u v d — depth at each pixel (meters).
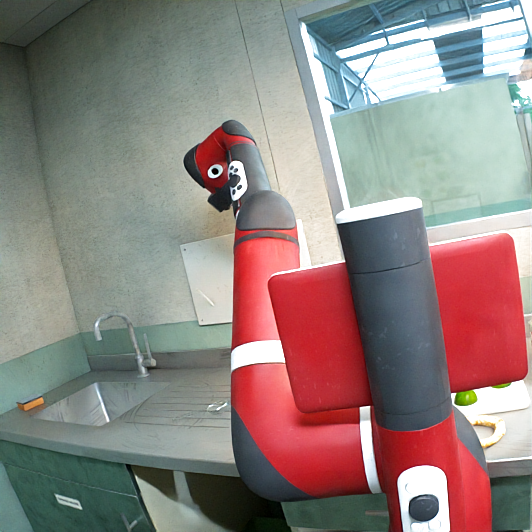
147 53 1.535
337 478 0.497
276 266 0.682
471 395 0.889
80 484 1.224
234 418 0.583
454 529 0.415
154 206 1.639
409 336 0.400
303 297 0.474
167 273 1.671
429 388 0.406
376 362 0.420
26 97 1.804
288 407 0.554
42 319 1.767
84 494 1.228
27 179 1.786
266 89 1.382
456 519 0.417
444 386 0.415
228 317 1.582
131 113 1.609
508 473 0.679
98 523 1.238
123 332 1.824
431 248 0.438
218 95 1.453
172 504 1.227
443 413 0.414
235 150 1.046
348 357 0.471
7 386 1.554
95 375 1.848
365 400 0.476
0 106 1.674
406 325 0.399
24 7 1.480
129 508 1.146
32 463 1.325
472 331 0.436
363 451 0.488
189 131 1.522
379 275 0.399
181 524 1.239
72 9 1.620
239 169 1.012
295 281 0.475
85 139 1.726
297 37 1.305
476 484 0.452
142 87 1.569
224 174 1.190
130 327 1.690
